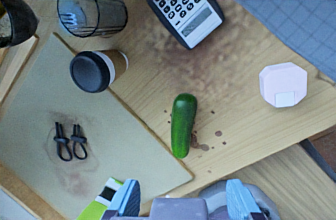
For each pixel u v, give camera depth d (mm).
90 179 525
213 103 358
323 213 518
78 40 376
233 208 155
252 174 525
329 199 496
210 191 558
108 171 492
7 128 526
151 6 301
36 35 392
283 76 277
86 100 415
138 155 443
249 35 297
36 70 416
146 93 385
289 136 347
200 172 433
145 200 502
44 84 427
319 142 1190
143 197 499
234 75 328
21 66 430
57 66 398
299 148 461
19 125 507
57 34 378
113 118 417
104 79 274
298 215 542
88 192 552
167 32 327
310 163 469
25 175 600
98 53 282
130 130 418
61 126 468
